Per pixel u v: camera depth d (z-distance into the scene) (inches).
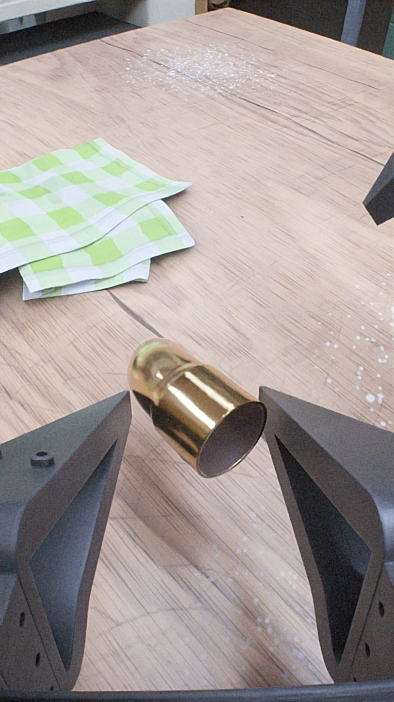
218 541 7.05
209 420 4.45
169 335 9.67
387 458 3.27
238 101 16.92
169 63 19.40
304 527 4.18
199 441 4.44
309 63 19.62
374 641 2.80
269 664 5.98
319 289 10.57
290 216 12.33
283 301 10.32
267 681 5.85
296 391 8.81
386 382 8.94
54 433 4.08
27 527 2.82
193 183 13.31
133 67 19.10
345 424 4.05
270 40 21.52
